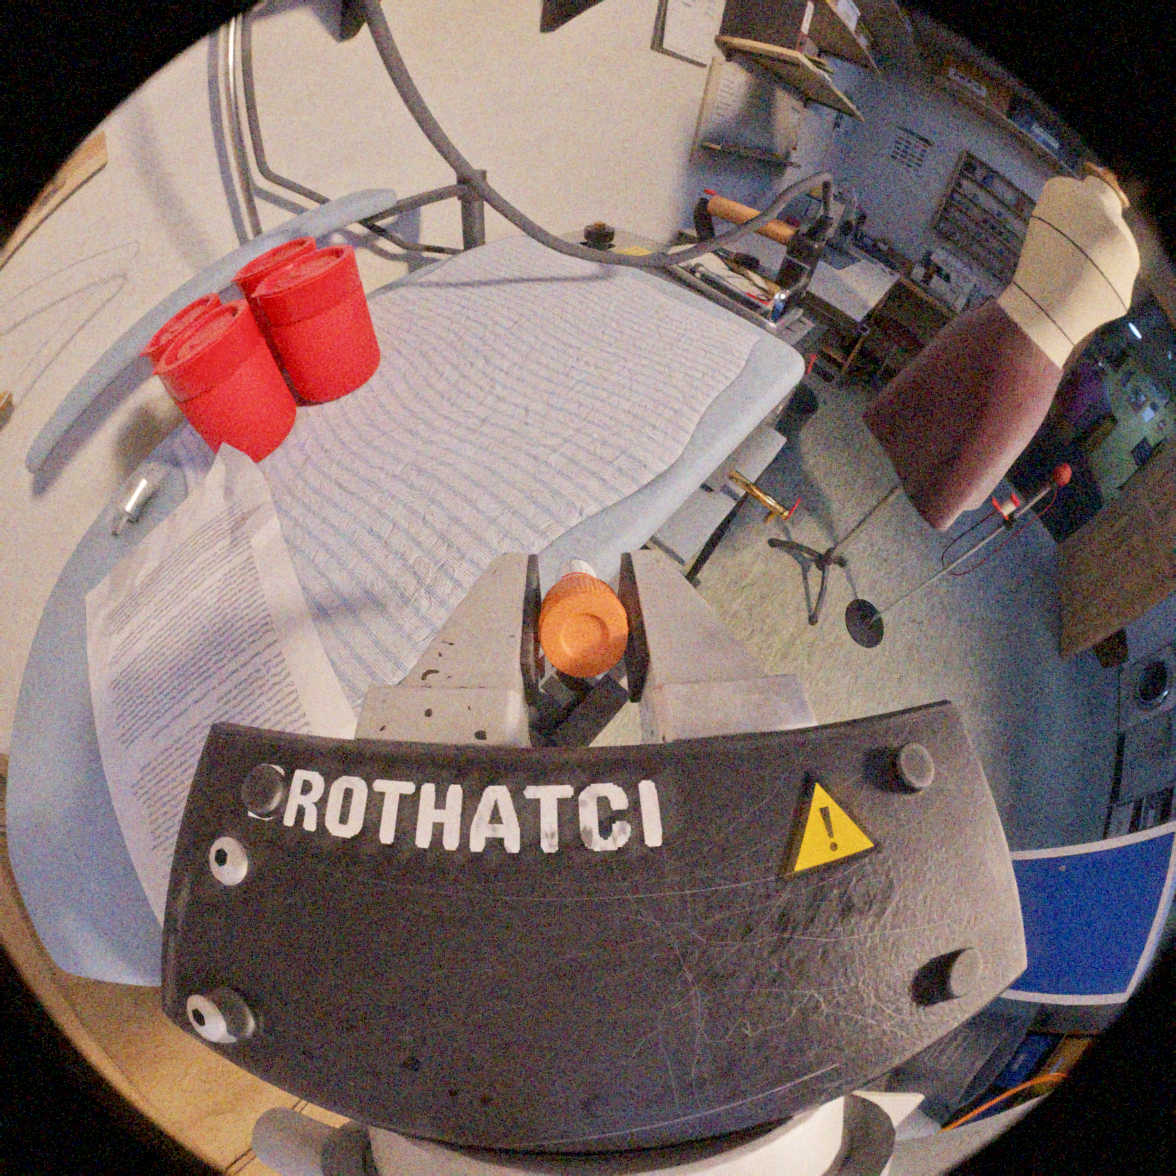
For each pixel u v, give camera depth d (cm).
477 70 23.7
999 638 131.6
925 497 62.8
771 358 32.4
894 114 59.8
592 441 25.4
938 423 57.2
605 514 23.4
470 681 6.7
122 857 11.2
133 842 12.0
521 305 32.2
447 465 23.8
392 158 31.6
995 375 41.1
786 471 151.3
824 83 32.8
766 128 65.4
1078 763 106.3
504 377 27.5
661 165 64.6
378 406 25.8
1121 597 89.5
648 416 26.8
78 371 16.6
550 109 37.6
